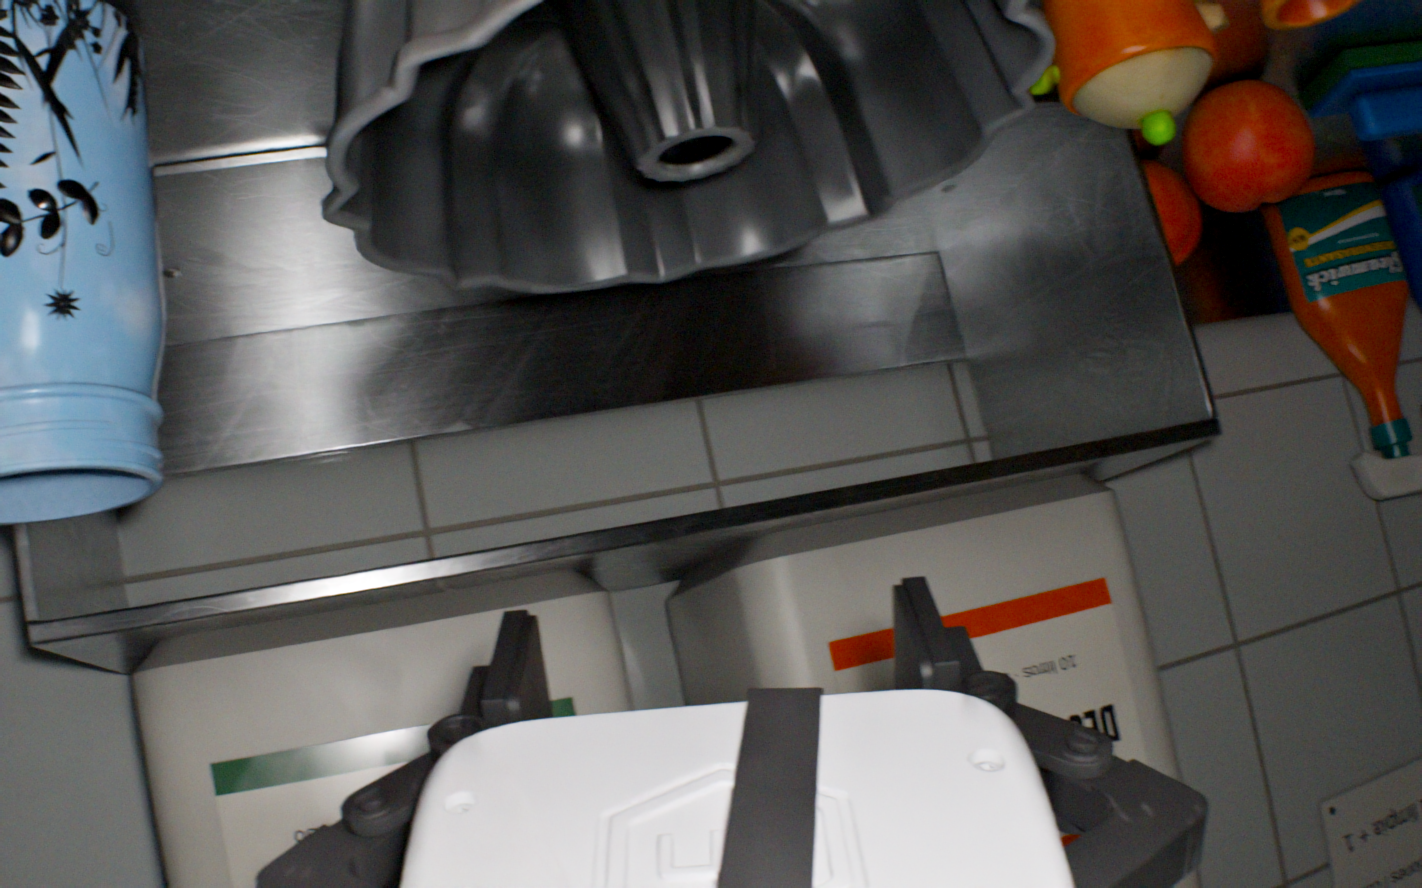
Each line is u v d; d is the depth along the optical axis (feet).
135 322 1.280
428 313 2.677
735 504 2.807
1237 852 2.928
